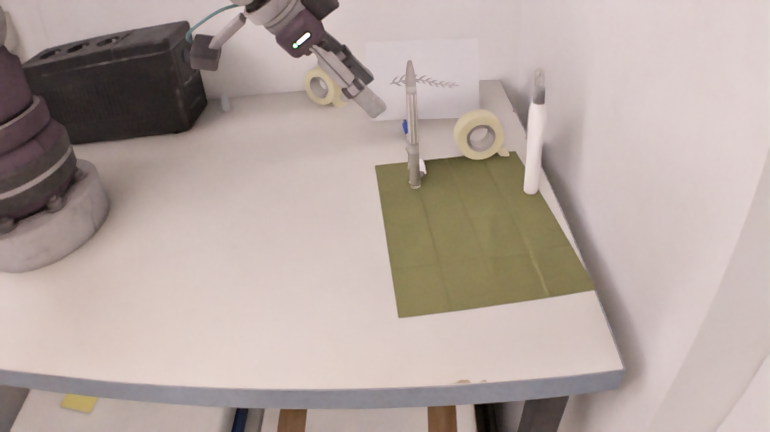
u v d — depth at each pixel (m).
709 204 0.275
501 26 0.742
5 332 0.411
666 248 0.336
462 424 0.797
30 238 0.465
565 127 0.568
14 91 0.439
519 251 0.458
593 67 0.459
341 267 0.461
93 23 0.737
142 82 0.667
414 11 0.733
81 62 0.646
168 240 0.512
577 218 0.545
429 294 0.424
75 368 0.377
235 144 0.674
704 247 0.282
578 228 0.543
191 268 0.474
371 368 0.368
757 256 0.251
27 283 0.469
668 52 0.309
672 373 0.321
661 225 0.343
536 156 0.499
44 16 0.724
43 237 0.474
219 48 0.420
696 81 0.277
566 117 0.561
